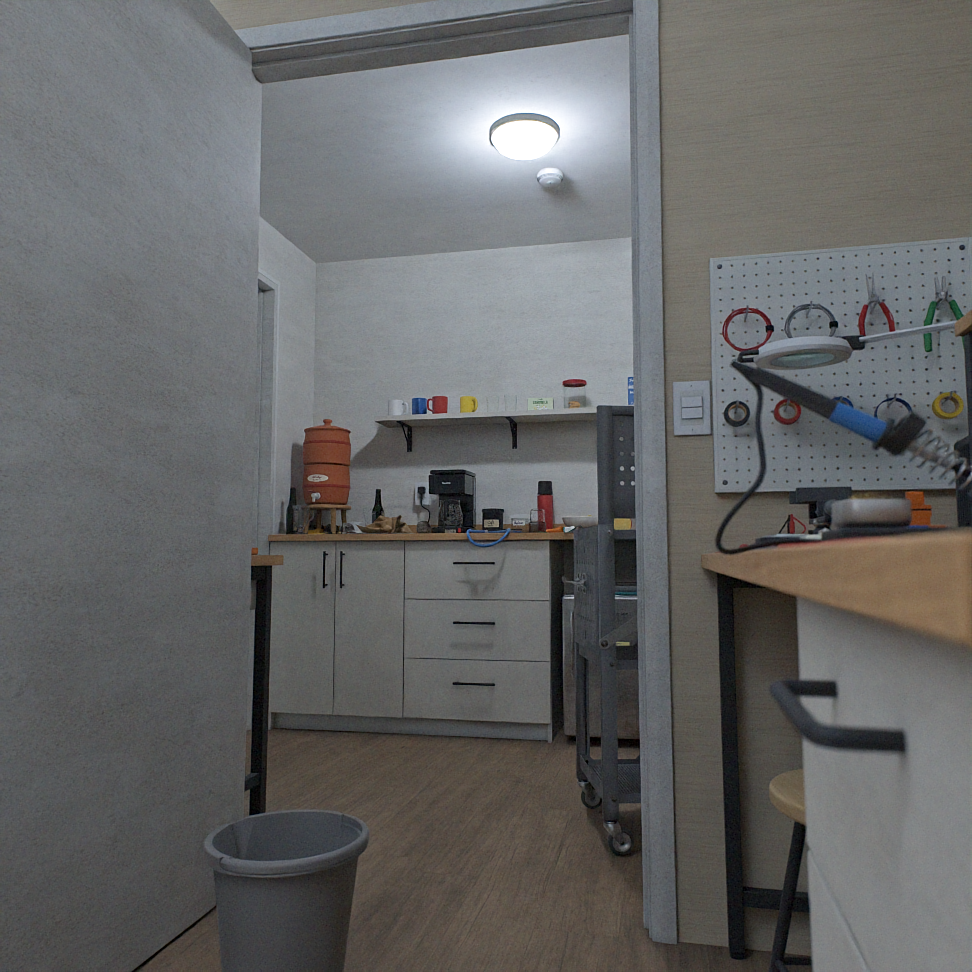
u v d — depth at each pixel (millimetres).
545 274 4196
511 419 4024
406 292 4351
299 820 1608
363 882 2013
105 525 1520
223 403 1932
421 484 4203
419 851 2221
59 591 1404
